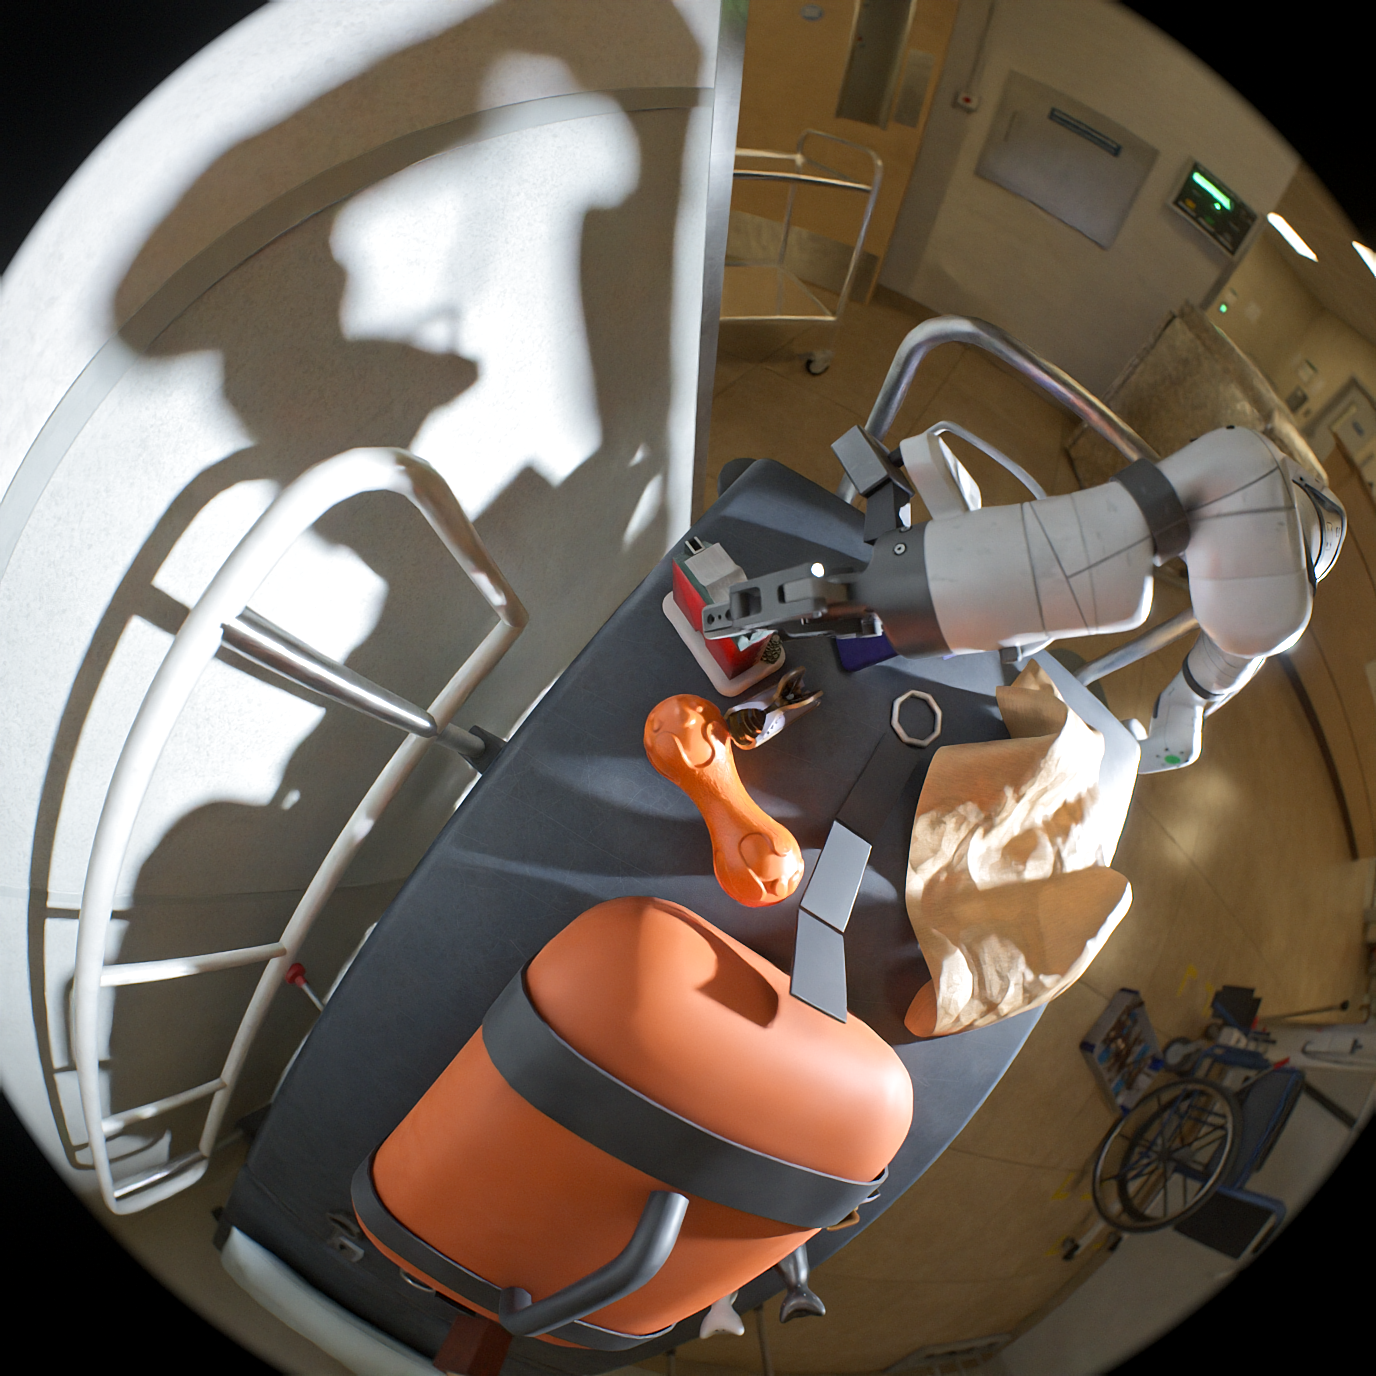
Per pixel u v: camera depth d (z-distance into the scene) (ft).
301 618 0.898
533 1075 0.544
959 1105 0.879
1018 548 0.549
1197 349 1.893
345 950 1.893
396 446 0.877
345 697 0.753
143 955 0.544
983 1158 2.172
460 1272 0.314
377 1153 0.523
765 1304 1.548
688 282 1.281
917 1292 1.418
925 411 4.646
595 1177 0.476
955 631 0.662
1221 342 1.542
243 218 0.201
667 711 1.047
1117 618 0.483
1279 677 3.985
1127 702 3.603
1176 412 2.536
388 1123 0.784
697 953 0.739
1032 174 2.171
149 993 0.546
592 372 1.283
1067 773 1.024
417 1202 0.405
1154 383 2.715
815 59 1.826
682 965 0.697
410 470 0.606
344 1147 0.705
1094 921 0.929
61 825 0.286
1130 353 3.409
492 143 0.429
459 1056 0.652
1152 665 3.768
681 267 1.192
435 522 0.745
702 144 0.755
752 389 4.541
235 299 0.309
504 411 1.105
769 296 4.082
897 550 0.700
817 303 4.076
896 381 1.141
